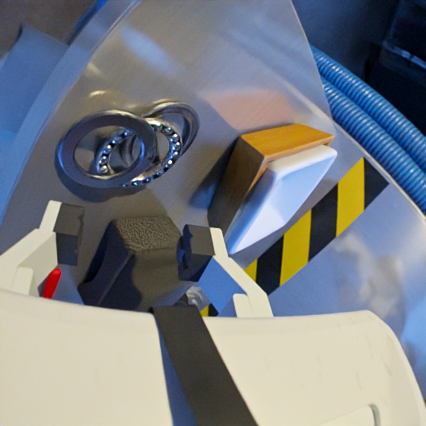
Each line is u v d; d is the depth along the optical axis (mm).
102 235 204
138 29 99
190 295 311
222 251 109
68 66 106
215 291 108
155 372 57
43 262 83
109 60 104
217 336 71
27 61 607
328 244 348
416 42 1633
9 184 124
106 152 137
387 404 67
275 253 380
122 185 169
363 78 1933
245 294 97
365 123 363
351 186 340
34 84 685
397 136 357
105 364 54
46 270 88
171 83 137
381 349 85
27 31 531
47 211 89
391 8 1620
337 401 65
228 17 119
